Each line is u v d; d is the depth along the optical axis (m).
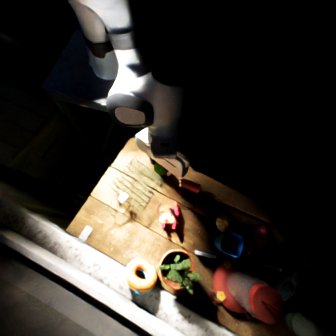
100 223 0.589
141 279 0.490
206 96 1.810
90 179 1.450
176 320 0.496
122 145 1.569
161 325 0.464
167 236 0.593
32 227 0.546
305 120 1.800
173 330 0.475
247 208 0.643
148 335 0.462
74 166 1.441
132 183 0.643
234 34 1.774
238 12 1.626
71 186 1.379
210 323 0.500
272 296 0.400
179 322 0.495
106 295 0.458
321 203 1.516
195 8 1.753
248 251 0.564
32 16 1.568
